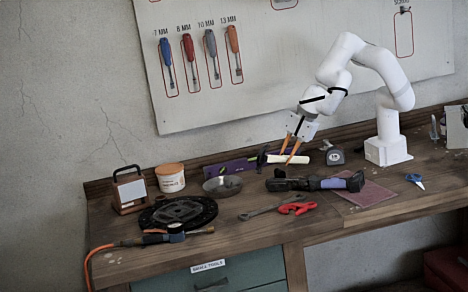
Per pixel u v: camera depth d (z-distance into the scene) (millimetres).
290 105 2614
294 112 2303
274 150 2620
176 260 2005
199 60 2471
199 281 2091
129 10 2389
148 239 2086
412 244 2995
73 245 2601
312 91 2234
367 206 2142
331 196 2258
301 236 2087
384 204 2143
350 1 2548
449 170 2321
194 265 2025
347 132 2724
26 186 2486
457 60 2775
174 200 2381
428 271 2851
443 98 2812
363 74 2651
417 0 2614
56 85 2404
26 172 2471
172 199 2392
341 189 2294
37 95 2398
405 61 2680
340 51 2245
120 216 2354
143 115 2516
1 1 2276
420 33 2659
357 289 2994
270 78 2560
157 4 2373
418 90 2772
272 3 2475
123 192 2328
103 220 2342
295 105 2619
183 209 2276
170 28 2410
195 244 2069
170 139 2570
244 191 2405
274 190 2353
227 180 2481
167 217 2225
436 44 2691
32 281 2603
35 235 2551
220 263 2090
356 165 2485
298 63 2570
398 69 2250
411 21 2634
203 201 2335
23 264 2574
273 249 2122
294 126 2300
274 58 2540
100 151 2516
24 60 2351
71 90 2422
